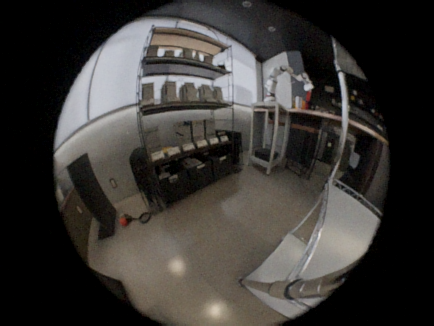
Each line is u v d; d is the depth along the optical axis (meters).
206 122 0.830
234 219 0.676
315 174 1.133
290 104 1.292
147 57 0.217
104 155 0.476
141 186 0.514
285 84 1.193
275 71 0.750
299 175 1.090
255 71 1.378
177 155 0.680
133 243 0.355
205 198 0.888
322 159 1.544
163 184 0.664
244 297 0.152
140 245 0.368
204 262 0.375
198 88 0.717
